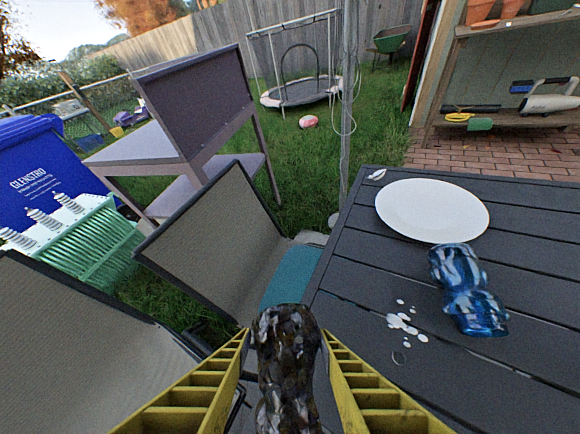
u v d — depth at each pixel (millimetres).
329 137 2380
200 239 594
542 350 309
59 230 1085
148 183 2484
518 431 261
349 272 461
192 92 734
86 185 1647
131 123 4824
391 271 445
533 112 1566
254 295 774
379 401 73
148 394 570
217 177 626
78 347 563
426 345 341
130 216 1976
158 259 496
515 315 346
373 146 2134
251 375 629
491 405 281
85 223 1181
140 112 4964
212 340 1092
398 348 346
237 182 700
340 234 545
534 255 408
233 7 5094
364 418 63
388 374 325
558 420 261
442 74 1812
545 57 1537
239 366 101
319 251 803
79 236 1118
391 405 73
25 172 1332
